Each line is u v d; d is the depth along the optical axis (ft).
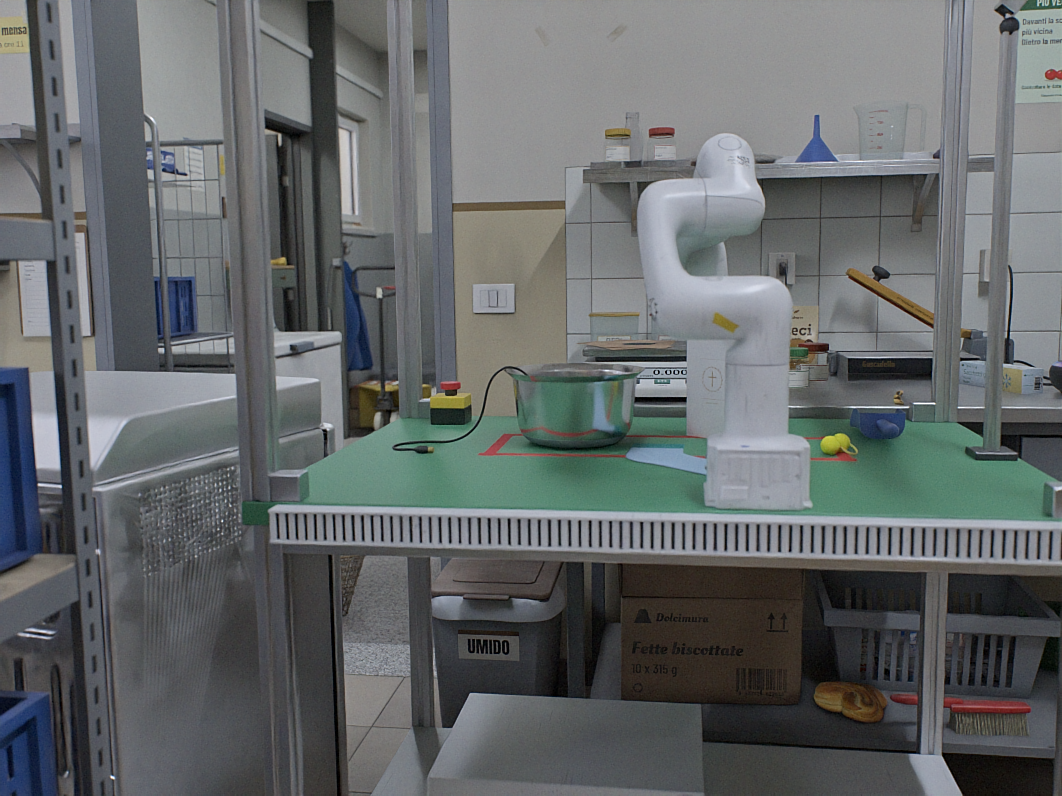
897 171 7.943
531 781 5.102
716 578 7.474
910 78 8.585
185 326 12.628
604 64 8.925
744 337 4.232
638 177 8.228
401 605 11.994
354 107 26.234
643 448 5.535
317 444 6.413
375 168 28.056
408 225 6.690
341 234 23.482
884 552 3.944
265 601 4.502
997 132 5.004
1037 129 8.494
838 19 8.609
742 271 8.973
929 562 4.052
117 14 9.952
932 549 3.919
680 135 8.906
